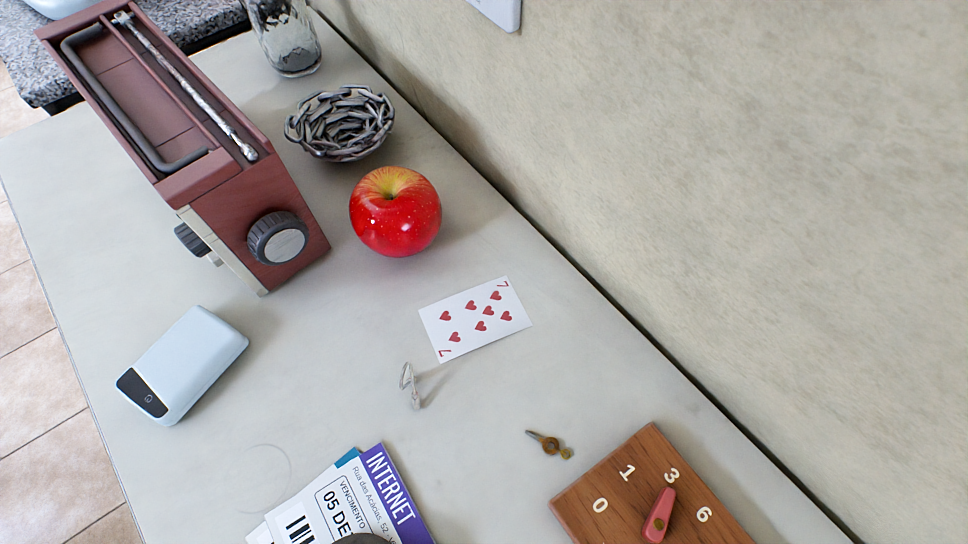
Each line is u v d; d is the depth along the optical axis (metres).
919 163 0.186
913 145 0.184
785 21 0.196
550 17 0.304
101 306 0.445
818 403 0.307
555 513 0.347
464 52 0.412
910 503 0.292
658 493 0.351
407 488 0.368
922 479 0.274
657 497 0.346
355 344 0.424
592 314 0.434
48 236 0.483
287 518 0.356
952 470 0.254
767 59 0.210
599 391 0.401
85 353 0.424
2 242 1.530
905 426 0.262
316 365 0.415
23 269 1.482
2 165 0.528
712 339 0.360
